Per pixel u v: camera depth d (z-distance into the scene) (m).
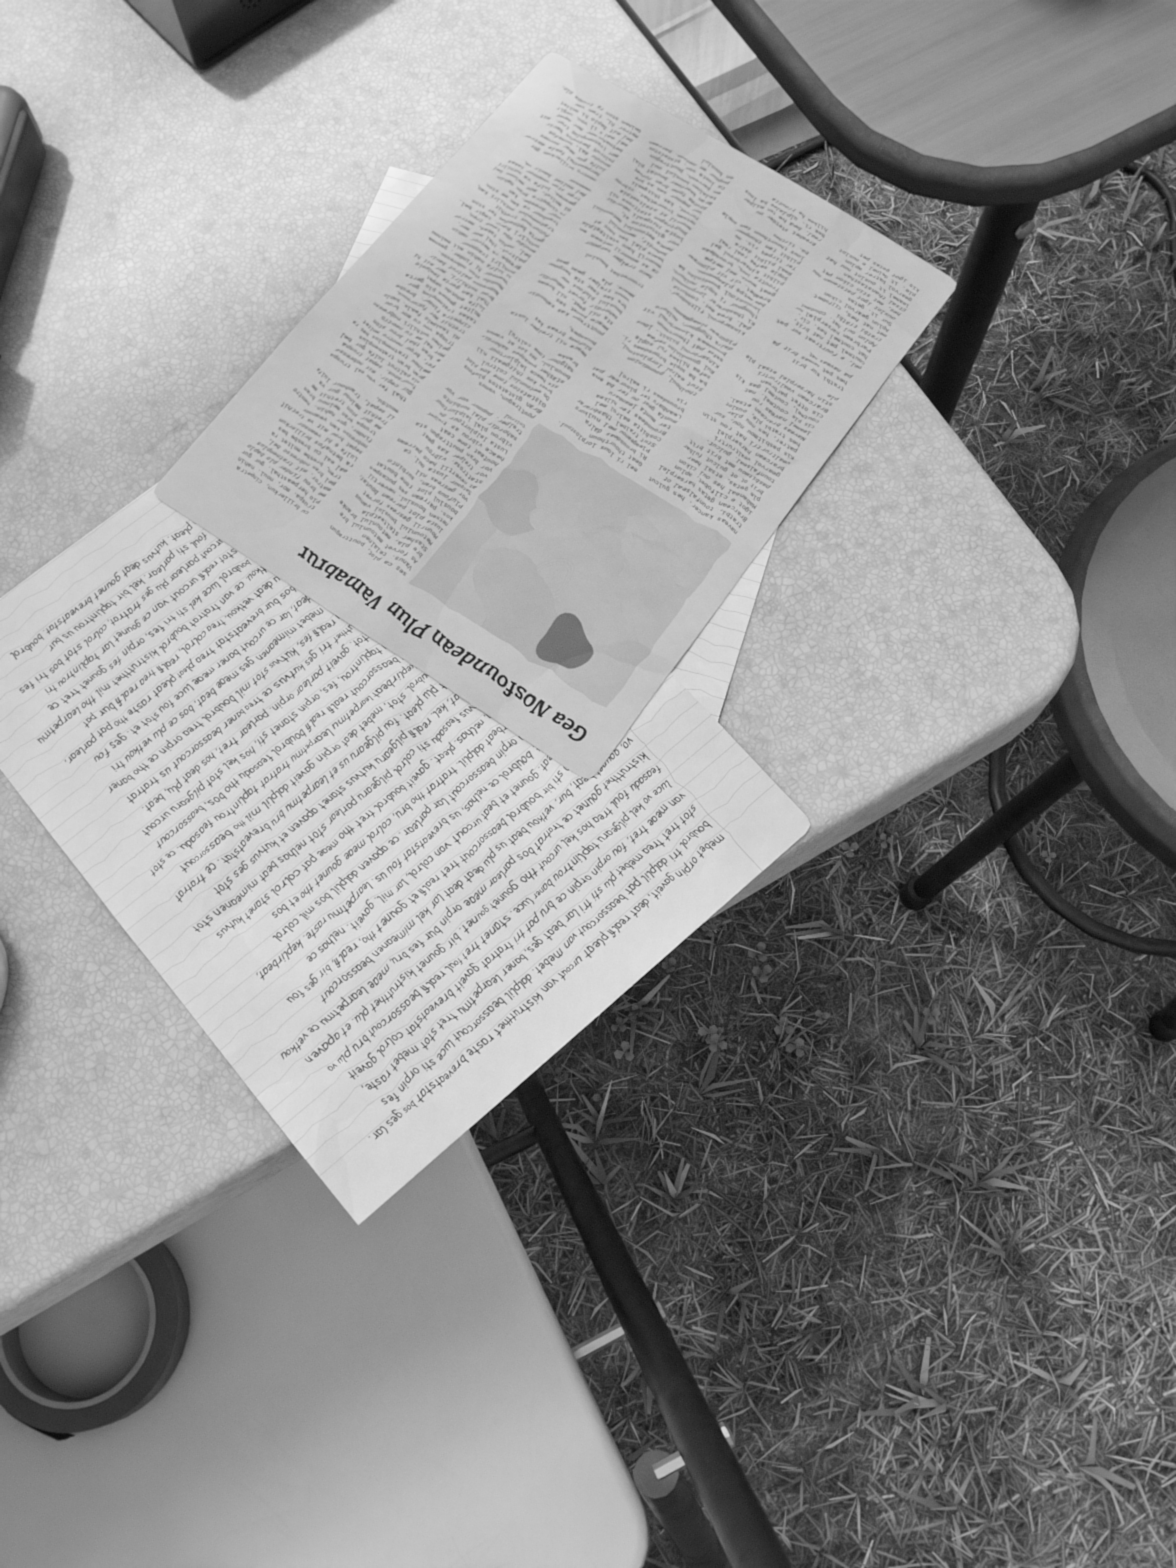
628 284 0.604
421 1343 0.743
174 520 0.571
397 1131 0.496
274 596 0.559
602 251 0.610
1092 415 1.434
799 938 1.243
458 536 0.566
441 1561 0.710
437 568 0.561
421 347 0.594
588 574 0.560
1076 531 0.897
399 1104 0.499
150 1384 0.715
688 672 0.548
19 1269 0.482
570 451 0.577
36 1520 0.717
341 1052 0.504
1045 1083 1.225
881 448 0.580
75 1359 0.741
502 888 0.522
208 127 0.634
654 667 0.547
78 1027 0.508
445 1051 0.504
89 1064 0.503
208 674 0.549
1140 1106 1.219
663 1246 1.186
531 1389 0.736
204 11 0.619
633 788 0.533
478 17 0.653
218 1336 0.745
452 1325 0.746
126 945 0.517
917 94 0.637
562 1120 1.219
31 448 0.583
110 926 0.519
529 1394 0.735
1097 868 1.285
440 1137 0.496
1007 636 0.553
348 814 0.531
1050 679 0.548
